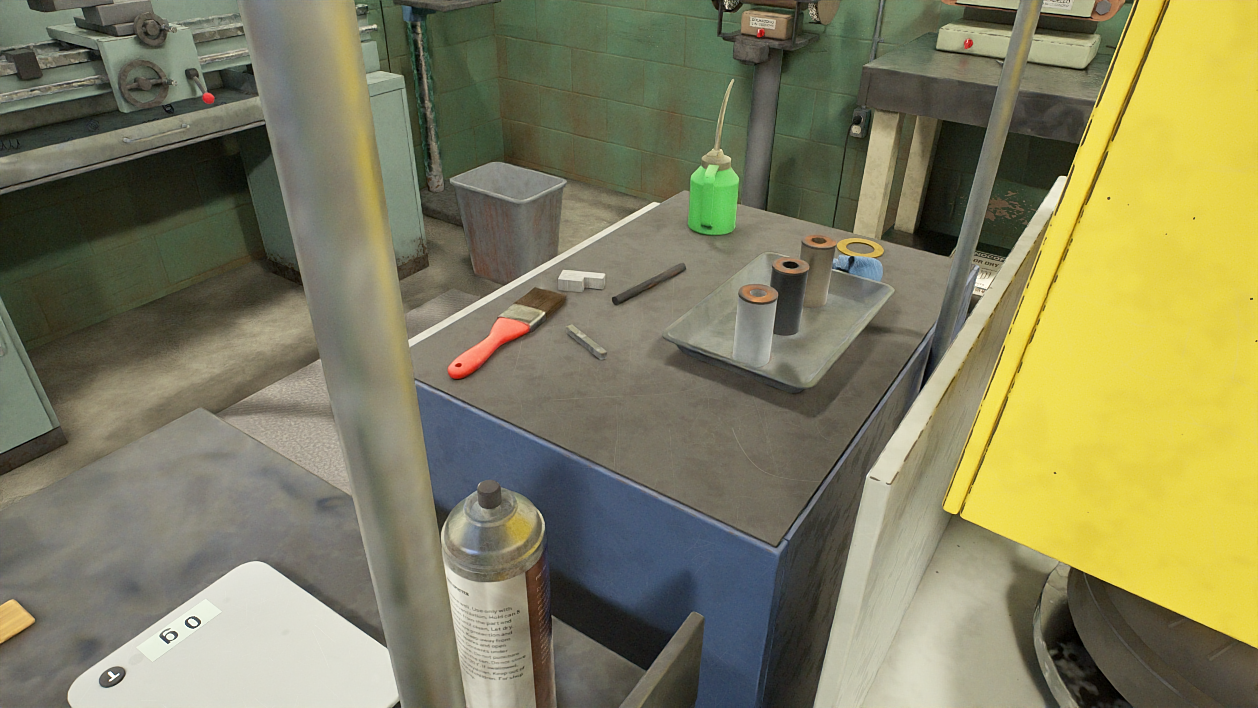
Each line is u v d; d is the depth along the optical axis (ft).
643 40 11.346
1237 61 0.954
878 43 9.580
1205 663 1.867
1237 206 1.018
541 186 9.841
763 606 2.477
